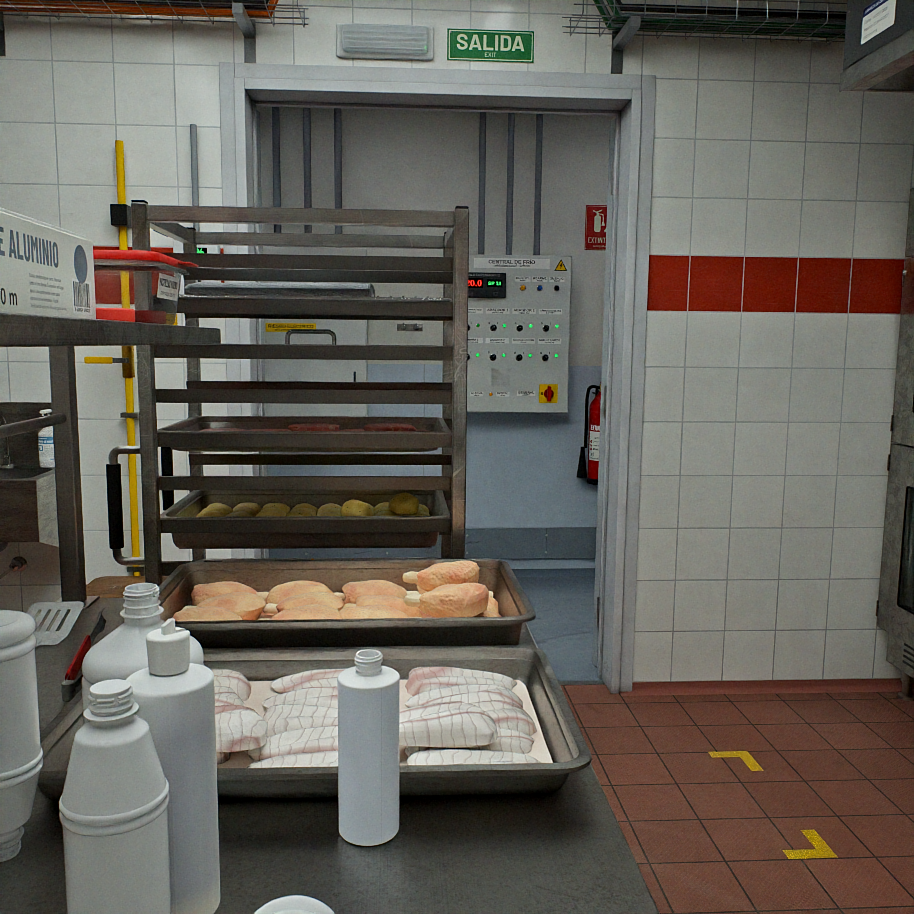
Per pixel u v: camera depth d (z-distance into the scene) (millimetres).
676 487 3251
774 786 2645
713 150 3093
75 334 754
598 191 4753
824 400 3241
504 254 4768
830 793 2607
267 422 1864
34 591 3156
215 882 645
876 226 3165
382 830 735
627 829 2403
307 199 4589
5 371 3045
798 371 3220
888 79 2330
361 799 728
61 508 1368
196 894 628
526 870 705
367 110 4622
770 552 3308
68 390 1344
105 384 3072
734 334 3187
